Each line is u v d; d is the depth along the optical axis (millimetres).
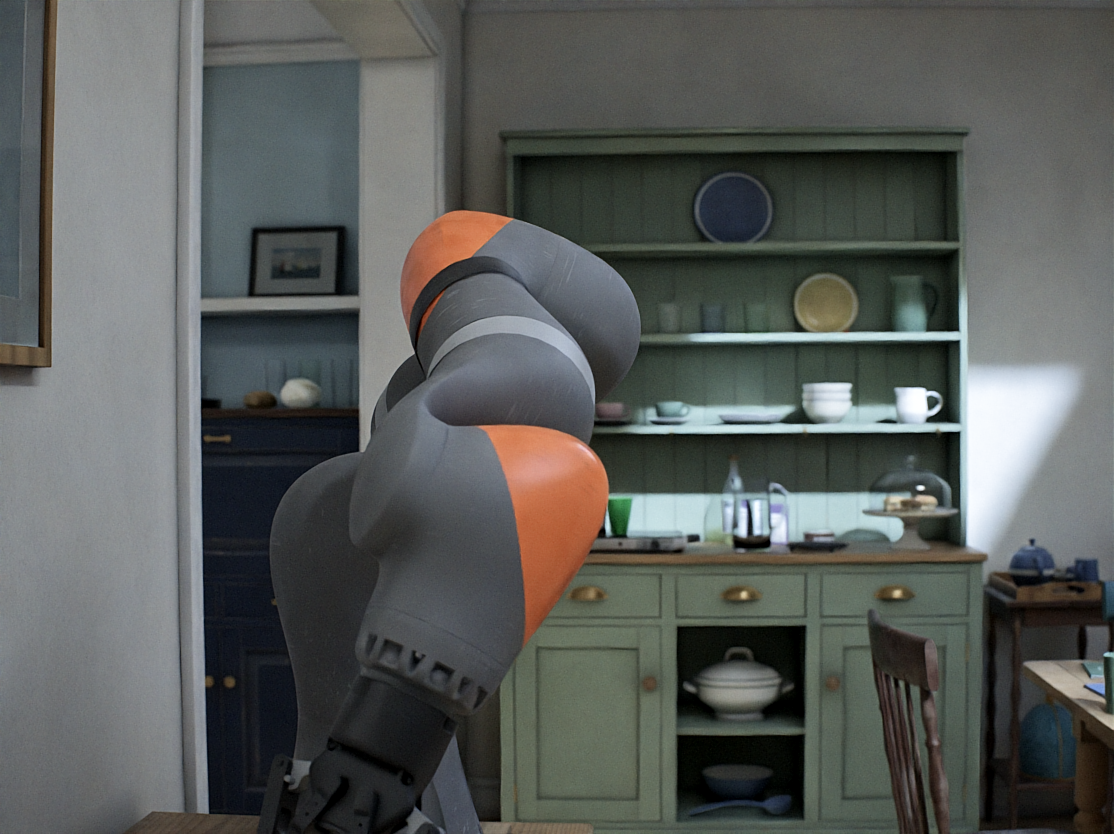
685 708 4906
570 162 5031
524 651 4602
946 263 4940
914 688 4527
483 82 5088
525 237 1413
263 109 5143
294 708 4710
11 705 1606
